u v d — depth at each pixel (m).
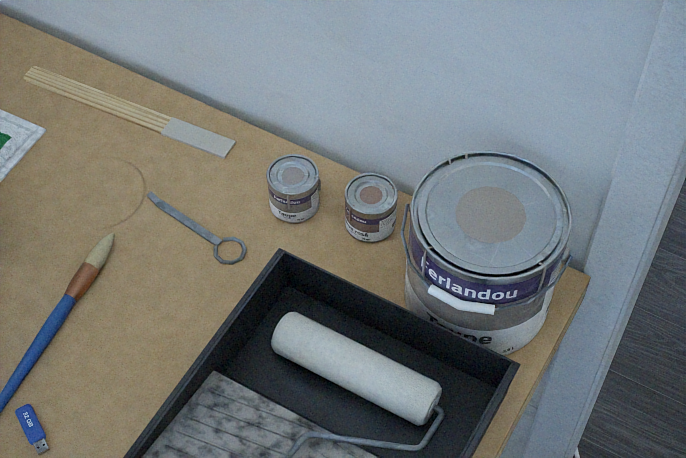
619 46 0.990
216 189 1.299
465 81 1.131
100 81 1.402
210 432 1.069
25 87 1.397
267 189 1.299
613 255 1.193
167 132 1.346
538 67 1.062
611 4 0.960
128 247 1.251
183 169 1.317
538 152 1.153
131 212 1.280
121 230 1.265
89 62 1.422
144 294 1.214
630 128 1.041
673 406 1.970
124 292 1.216
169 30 1.339
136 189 1.300
